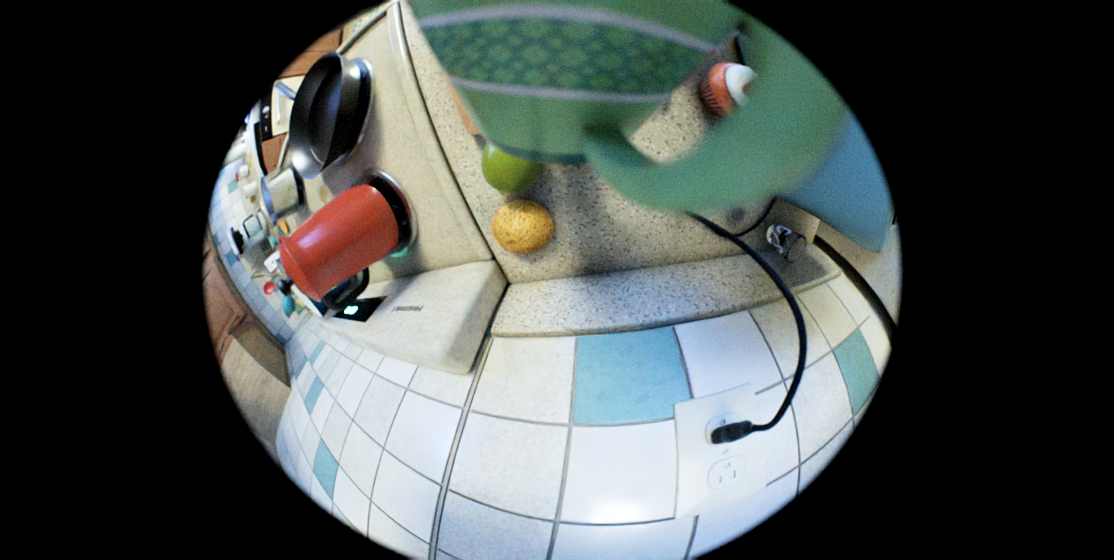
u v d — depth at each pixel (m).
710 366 0.131
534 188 0.203
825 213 0.054
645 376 0.149
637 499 0.053
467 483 0.081
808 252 0.149
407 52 0.067
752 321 0.144
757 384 0.091
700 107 0.108
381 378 0.201
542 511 0.056
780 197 0.119
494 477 0.089
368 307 0.274
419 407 0.159
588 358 0.184
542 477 0.088
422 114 0.140
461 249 0.290
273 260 0.361
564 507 0.058
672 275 0.228
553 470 0.093
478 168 0.190
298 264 0.095
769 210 0.154
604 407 0.136
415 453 0.104
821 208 0.057
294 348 0.344
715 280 0.196
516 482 0.084
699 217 0.146
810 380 0.052
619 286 0.240
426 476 0.081
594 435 0.115
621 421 0.120
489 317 0.248
